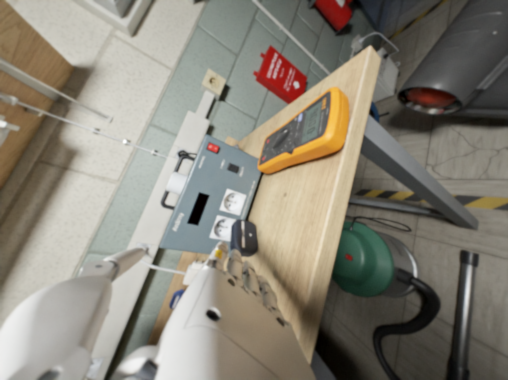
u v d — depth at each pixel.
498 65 0.432
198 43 0.661
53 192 0.473
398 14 1.268
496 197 0.571
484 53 0.426
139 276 0.524
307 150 0.184
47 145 0.469
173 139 0.619
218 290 0.073
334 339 0.850
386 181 0.906
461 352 0.505
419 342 0.604
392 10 1.340
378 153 0.285
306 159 0.206
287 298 0.171
